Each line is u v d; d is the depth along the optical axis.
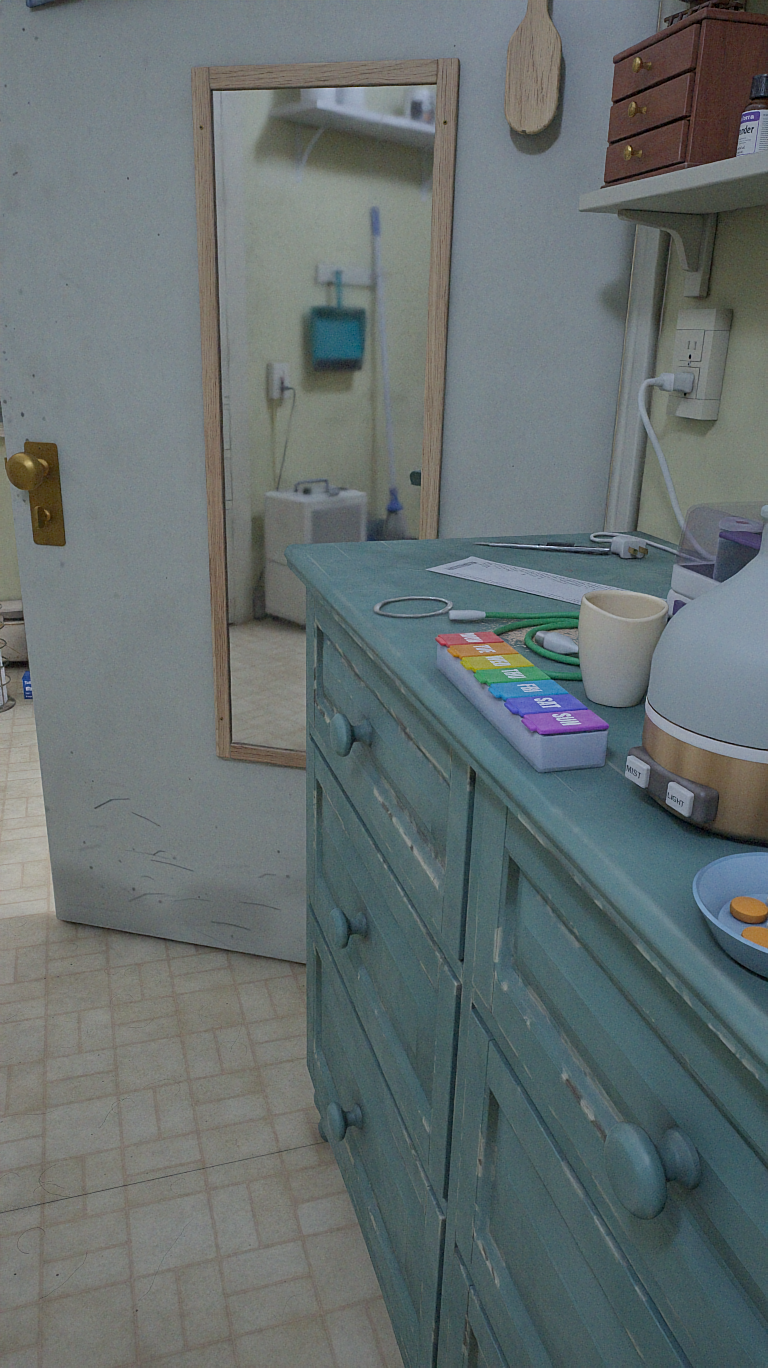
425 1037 0.809
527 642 0.751
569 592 0.916
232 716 1.550
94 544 1.514
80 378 1.428
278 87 1.222
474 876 0.668
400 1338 0.963
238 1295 1.124
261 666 1.507
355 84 1.198
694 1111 0.436
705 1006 0.384
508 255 1.232
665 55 0.906
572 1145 0.554
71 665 1.600
